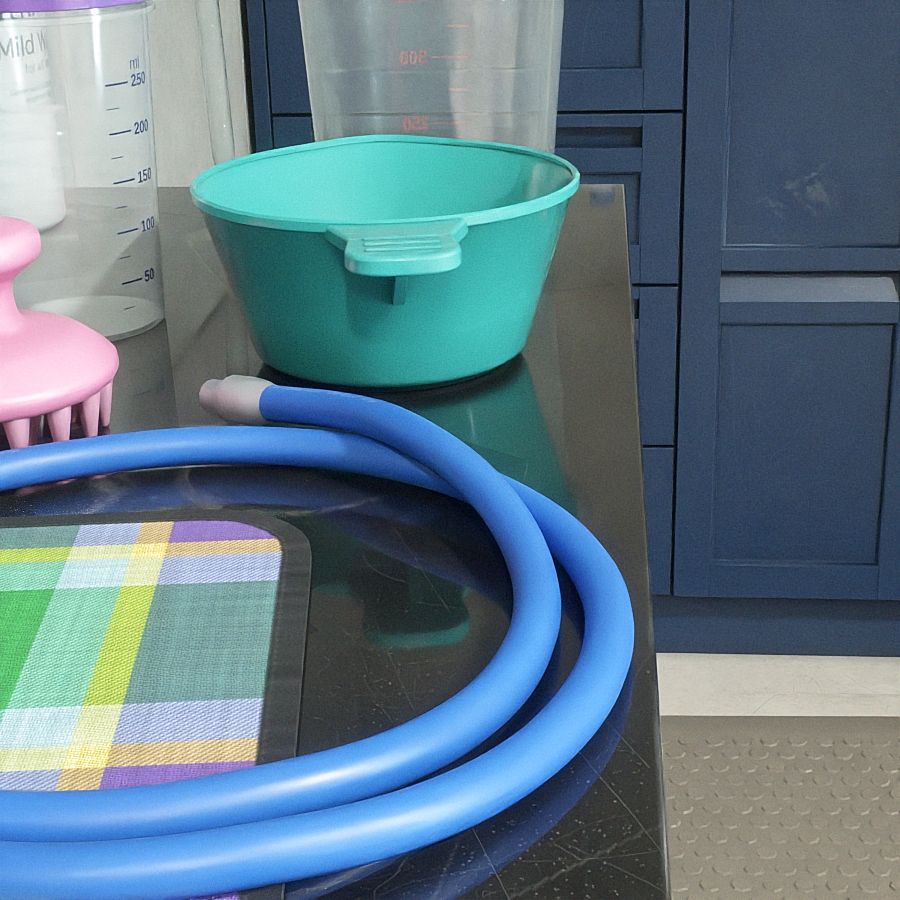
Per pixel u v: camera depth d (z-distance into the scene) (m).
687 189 1.768
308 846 0.285
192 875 0.280
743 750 1.806
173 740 0.335
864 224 1.773
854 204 1.766
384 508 0.452
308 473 0.477
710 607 2.002
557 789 0.322
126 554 0.419
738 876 1.597
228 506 0.456
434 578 0.410
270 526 0.433
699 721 1.871
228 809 0.297
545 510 0.421
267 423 0.516
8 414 0.473
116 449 0.473
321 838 0.287
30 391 0.476
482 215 0.503
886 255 1.777
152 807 0.295
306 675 0.366
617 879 0.295
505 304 0.533
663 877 0.295
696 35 1.709
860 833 1.658
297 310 0.523
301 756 0.309
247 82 1.784
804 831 1.663
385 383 0.533
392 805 0.295
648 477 1.893
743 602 1.996
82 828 0.293
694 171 1.761
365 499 0.458
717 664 2.001
